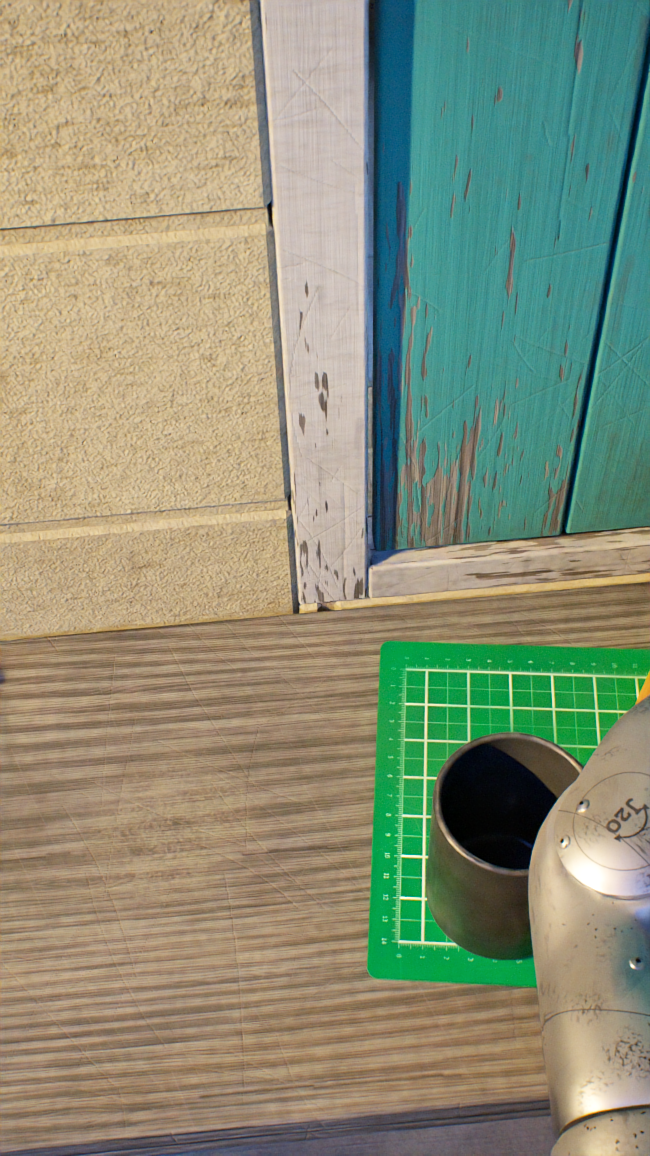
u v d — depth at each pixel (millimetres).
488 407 756
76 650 855
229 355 697
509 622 857
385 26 572
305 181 618
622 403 763
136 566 824
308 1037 700
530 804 727
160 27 553
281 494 784
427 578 859
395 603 875
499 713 813
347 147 606
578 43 586
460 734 805
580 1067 492
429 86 596
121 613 859
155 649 854
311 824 775
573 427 774
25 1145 674
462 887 666
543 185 642
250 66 570
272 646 852
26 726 822
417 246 664
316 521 806
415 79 593
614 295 700
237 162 606
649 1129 467
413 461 785
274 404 727
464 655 840
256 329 684
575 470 808
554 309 703
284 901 747
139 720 822
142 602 852
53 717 825
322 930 736
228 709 824
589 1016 501
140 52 561
